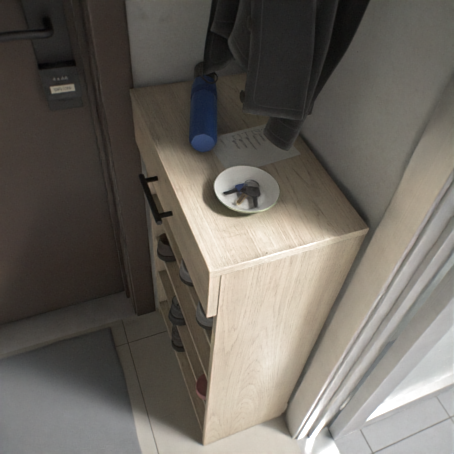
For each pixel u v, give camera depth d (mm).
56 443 1304
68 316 1567
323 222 734
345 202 769
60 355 1474
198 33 913
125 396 1407
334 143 799
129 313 1598
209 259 666
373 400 1152
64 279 1470
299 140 868
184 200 738
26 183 1141
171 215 817
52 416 1350
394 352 964
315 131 849
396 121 639
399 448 1386
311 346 1051
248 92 650
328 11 598
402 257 682
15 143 1048
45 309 1548
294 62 617
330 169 832
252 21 588
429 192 593
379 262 735
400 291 769
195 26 900
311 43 606
